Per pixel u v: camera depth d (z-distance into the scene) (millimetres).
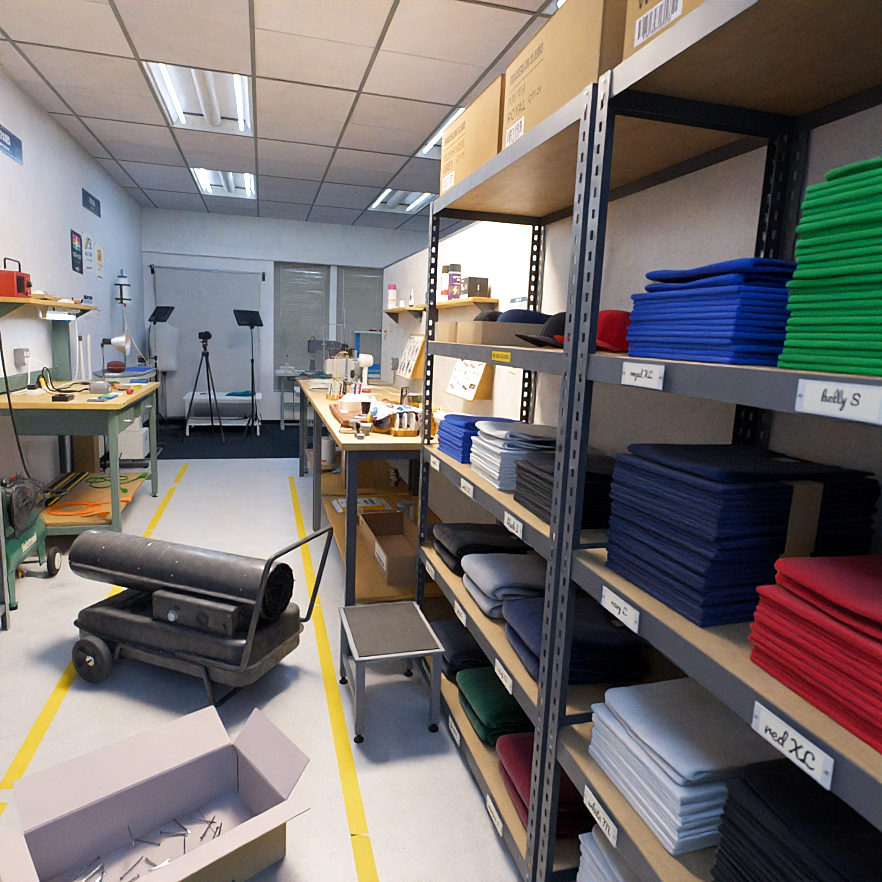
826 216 727
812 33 921
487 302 2901
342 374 5886
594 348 1227
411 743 2047
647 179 1741
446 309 3684
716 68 1051
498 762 1825
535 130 1414
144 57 3408
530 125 1517
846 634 708
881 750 668
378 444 2432
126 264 6958
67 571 3319
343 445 2396
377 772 1906
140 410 4204
